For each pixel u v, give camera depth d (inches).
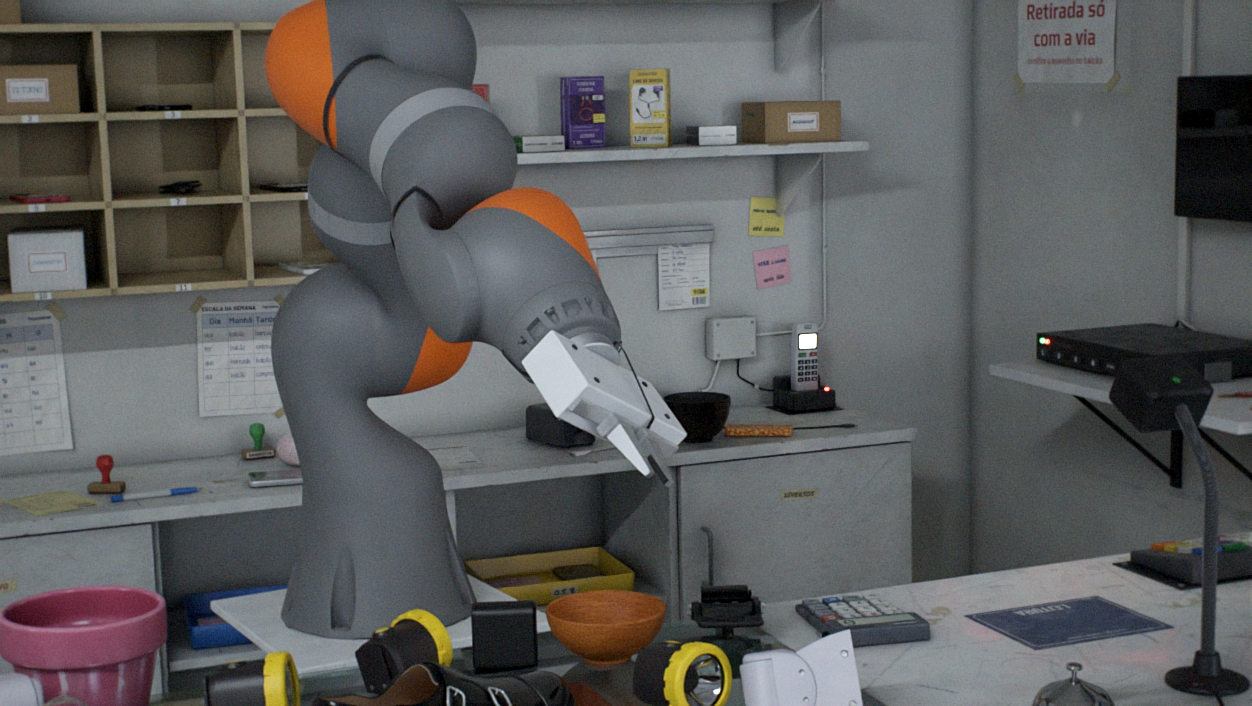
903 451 126.47
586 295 60.01
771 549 123.56
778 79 134.64
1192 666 65.88
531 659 69.18
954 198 141.66
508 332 60.23
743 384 136.89
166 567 121.92
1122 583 79.20
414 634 66.72
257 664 63.03
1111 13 123.93
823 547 125.07
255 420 123.34
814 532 124.65
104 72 116.31
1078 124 128.53
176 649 113.19
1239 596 76.79
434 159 64.98
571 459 118.39
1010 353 138.83
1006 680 66.75
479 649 69.01
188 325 120.81
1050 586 79.01
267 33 117.34
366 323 82.37
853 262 139.05
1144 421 65.95
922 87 139.29
